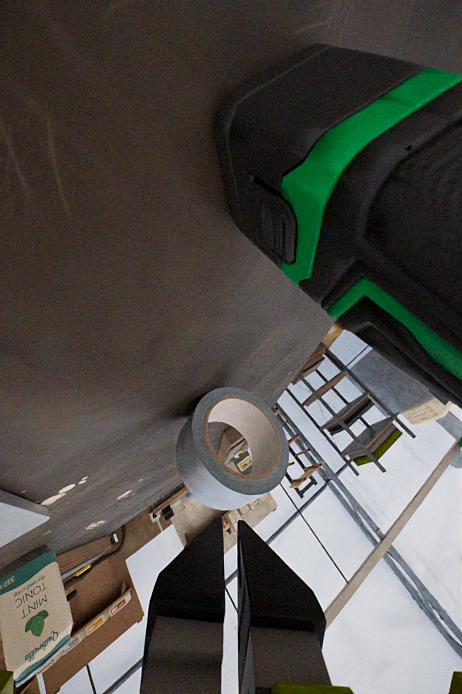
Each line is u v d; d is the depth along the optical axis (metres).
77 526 0.344
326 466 2.737
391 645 2.156
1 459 0.120
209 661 0.065
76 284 0.076
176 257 0.092
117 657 1.971
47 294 0.073
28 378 0.092
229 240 0.102
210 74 0.056
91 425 0.149
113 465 0.233
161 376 0.156
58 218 0.060
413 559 2.546
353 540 2.604
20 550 0.264
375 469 3.052
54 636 0.253
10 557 0.261
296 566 2.437
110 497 0.329
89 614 1.858
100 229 0.068
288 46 0.061
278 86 0.054
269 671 0.063
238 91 0.058
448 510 2.848
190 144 0.065
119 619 1.860
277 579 0.089
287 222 0.059
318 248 0.057
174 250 0.089
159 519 2.263
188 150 0.066
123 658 1.972
